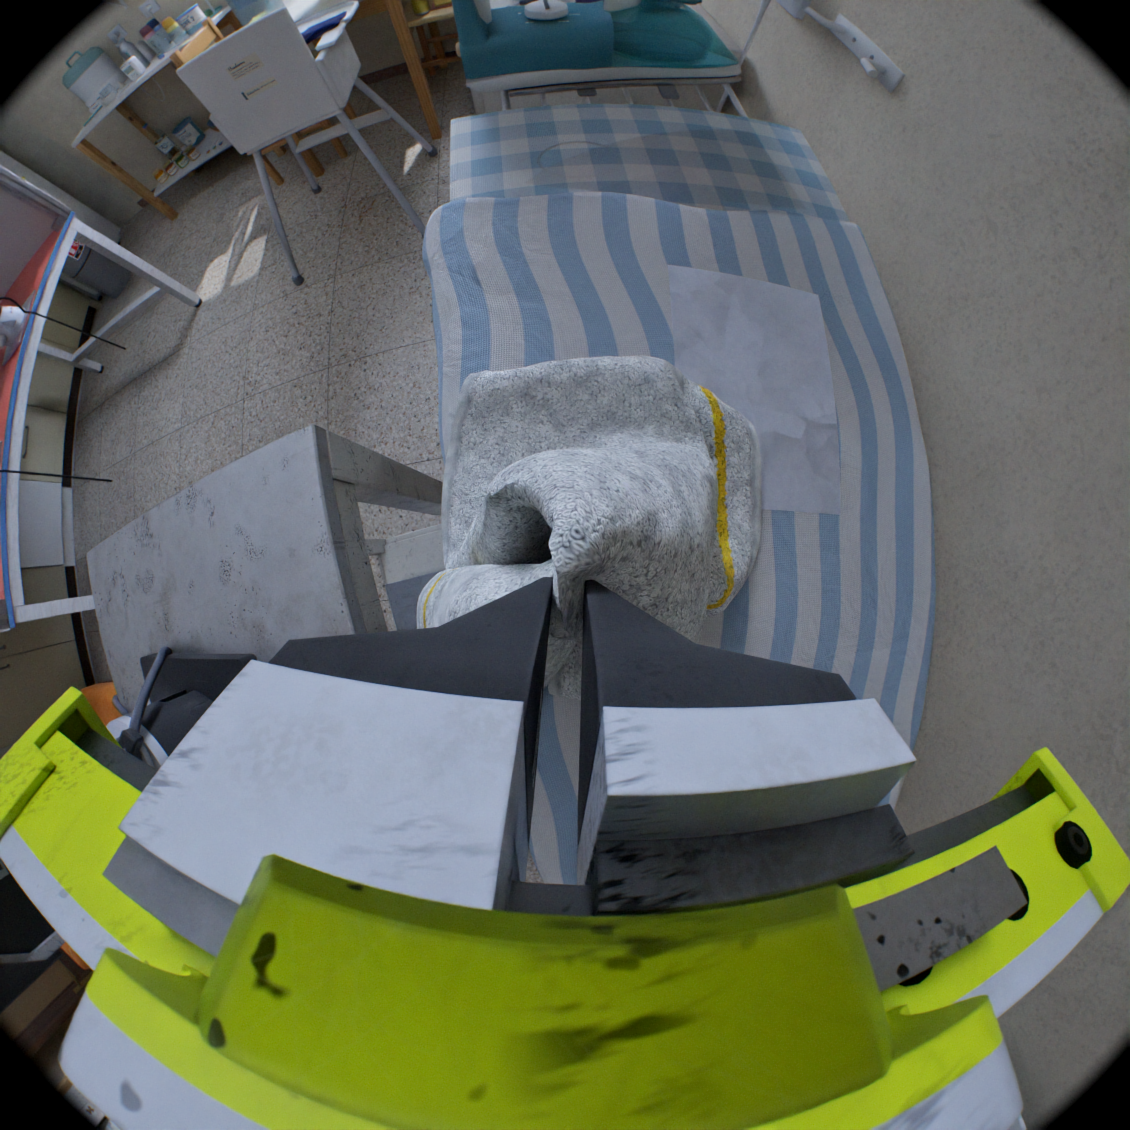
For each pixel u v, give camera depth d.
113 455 1.057
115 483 1.068
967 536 0.238
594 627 0.067
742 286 0.227
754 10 0.155
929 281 0.203
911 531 0.236
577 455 0.121
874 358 0.231
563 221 0.222
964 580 0.245
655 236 0.224
